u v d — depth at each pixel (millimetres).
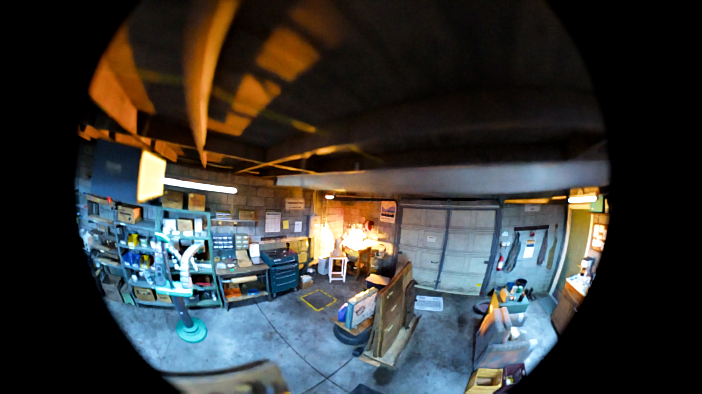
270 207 2967
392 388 472
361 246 3937
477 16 106
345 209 4829
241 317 1445
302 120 727
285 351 1050
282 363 819
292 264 2633
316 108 611
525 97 192
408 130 472
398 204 3738
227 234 2139
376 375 728
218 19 102
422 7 146
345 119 671
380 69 363
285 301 2268
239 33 206
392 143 962
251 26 202
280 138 997
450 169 453
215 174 2106
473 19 119
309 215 3777
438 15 151
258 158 1197
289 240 3262
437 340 1121
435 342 1094
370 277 2384
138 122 316
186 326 566
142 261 598
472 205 2535
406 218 3516
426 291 2658
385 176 622
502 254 1762
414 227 3313
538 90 145
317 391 470
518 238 1545
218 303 1420
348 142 639
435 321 1586
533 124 187
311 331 1577
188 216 1642
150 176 422
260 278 2469
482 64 222
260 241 2710
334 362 982
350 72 390
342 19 213
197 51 121
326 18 210
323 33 252
